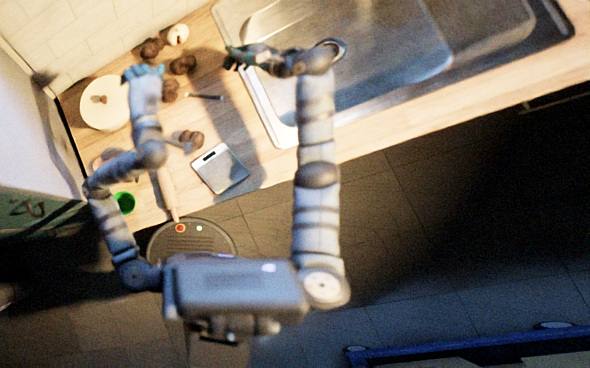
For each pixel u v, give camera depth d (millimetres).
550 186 1160
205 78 912
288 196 1527
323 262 605
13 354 2347
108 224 787
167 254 1602
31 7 707
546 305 1177
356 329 1432
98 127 982
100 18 816
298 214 665
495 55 657
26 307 2273
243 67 865
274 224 1559
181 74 918
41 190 660
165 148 556
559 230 1155
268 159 851
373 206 1387
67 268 2104
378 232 1383
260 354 1611
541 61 632
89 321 2047
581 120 1122
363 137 760
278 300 433
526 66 641
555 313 1168
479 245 1248
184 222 1558
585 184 1124
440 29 798
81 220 1679
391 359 1266
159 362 1850
